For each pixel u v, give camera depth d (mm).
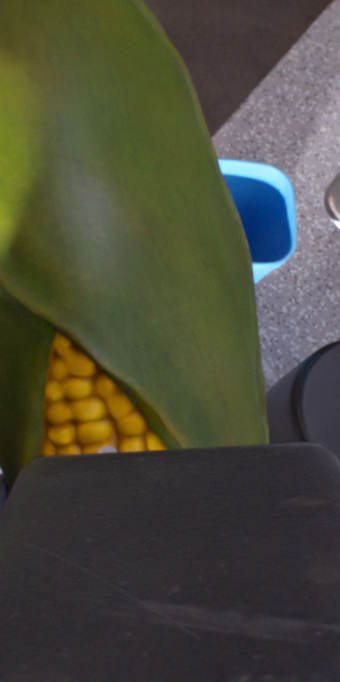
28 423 114
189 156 124
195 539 53
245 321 134
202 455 67
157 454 68
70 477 64
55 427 114
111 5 123
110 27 120
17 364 114
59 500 60
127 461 67
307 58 553
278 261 381
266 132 526
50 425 115
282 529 54
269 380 467
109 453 69
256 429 126
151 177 116
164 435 113
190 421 114
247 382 126
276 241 414
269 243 425
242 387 123
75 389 111
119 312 110
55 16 116
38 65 112
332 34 564
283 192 405
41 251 108
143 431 114
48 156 110
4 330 114
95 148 112
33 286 109
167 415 112
